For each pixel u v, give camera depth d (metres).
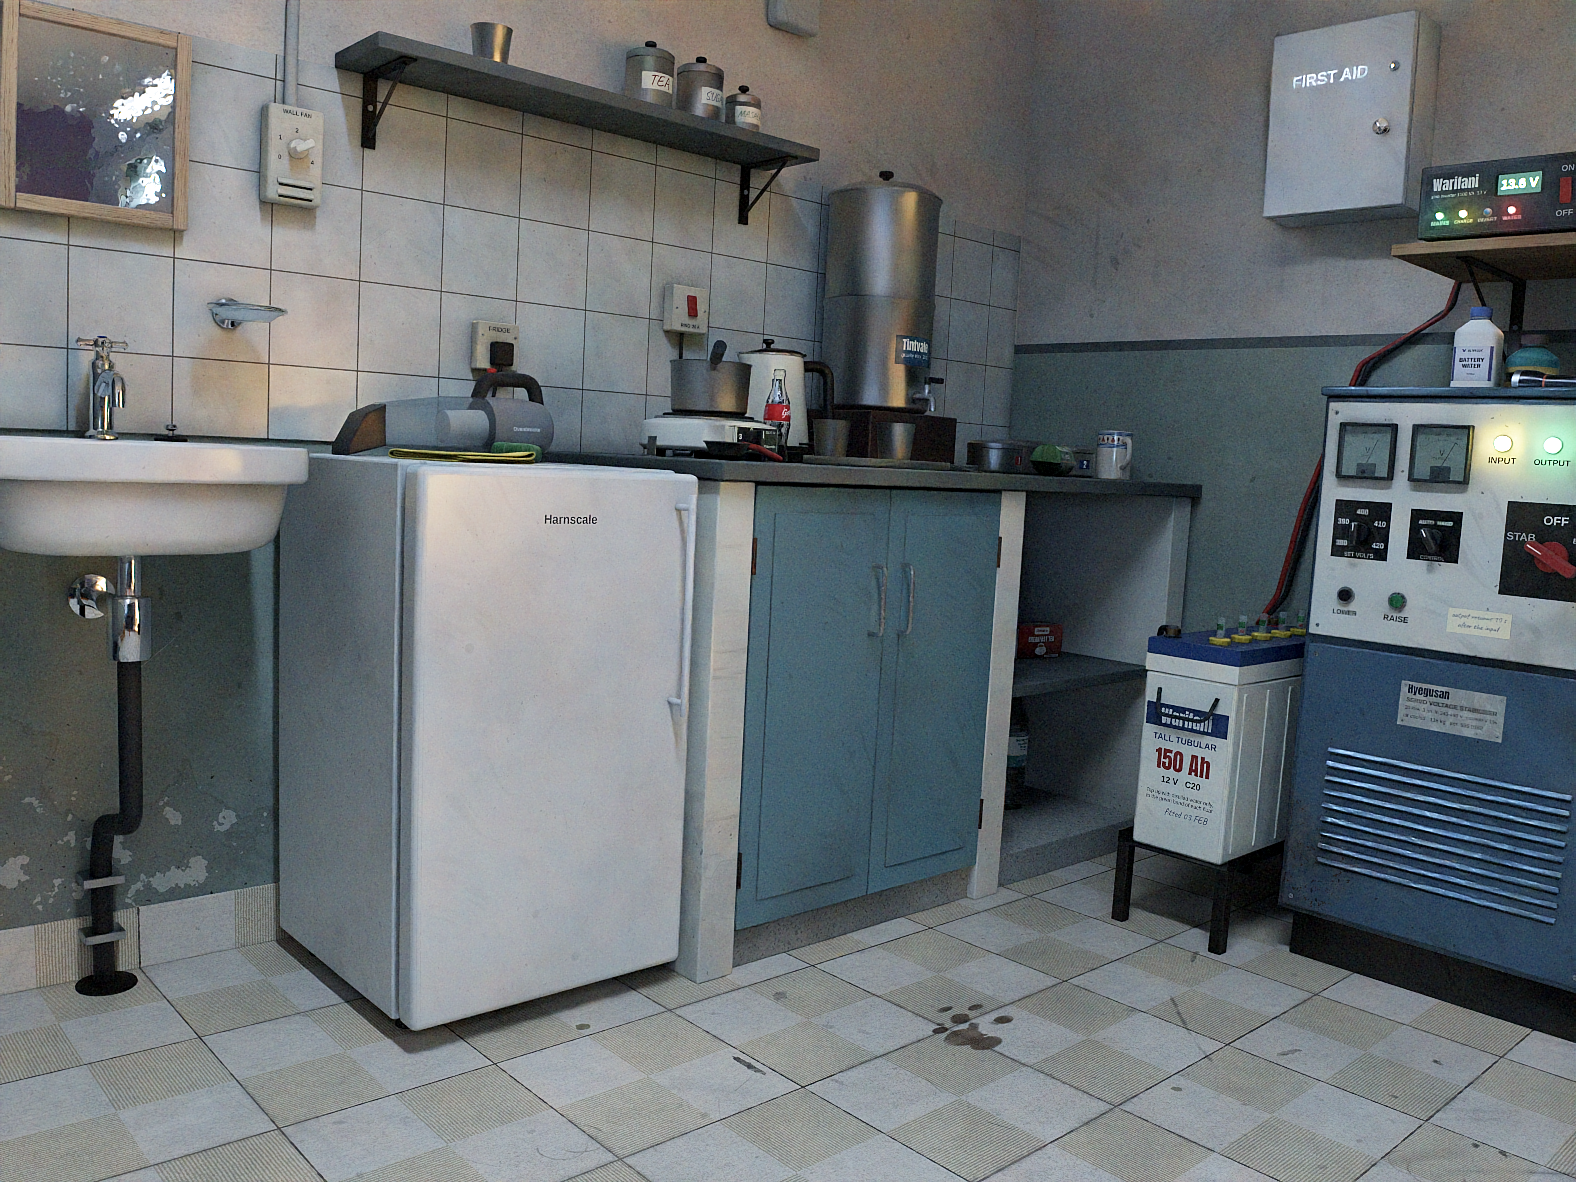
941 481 2.292
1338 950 2.255
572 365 2.408
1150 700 2.396
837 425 2.302
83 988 1.890
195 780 2.027
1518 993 2.028
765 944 2.184
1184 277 2.939
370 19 2.072
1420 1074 1.846
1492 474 1.998
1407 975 2.163
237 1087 1.642
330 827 1.923
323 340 2.080
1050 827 2.836
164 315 1.908
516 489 1.757
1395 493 2.115
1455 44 2.466
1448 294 2.503
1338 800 2.209
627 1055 1.805
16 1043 1.711
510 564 1.764
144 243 1.876
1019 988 2.111
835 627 2.177
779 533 2.065
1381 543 2.136
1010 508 2.468
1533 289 2.384
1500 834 2.009
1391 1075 1.841
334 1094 1.643
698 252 2.576
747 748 2.076
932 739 2.385
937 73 2.994
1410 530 2.098
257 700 2.082
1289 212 2.609
